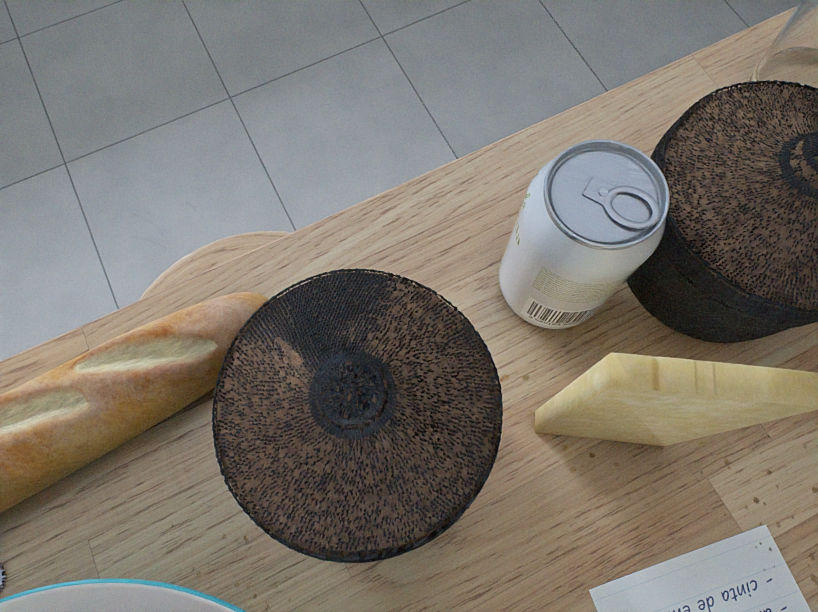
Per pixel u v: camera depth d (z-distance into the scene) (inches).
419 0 64.25
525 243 11.05
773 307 10.65
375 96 60.19
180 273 26.23
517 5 63.80
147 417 12.47
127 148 58.56
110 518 12.74
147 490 12.92
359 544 9.29
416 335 10.14
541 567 12.29
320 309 10.40
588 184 10.21
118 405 11.97
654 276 12.67
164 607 9.65
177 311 13.15
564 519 12.59
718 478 12.82
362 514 9.31
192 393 12.84
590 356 13.76
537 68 61.02
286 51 62.25
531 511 12.65
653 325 13.98
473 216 15.01
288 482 9.41
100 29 63.53
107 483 12.98
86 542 12.59
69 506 12.84
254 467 9.67
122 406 12.01
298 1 64.45
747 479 12.81
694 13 63.01
